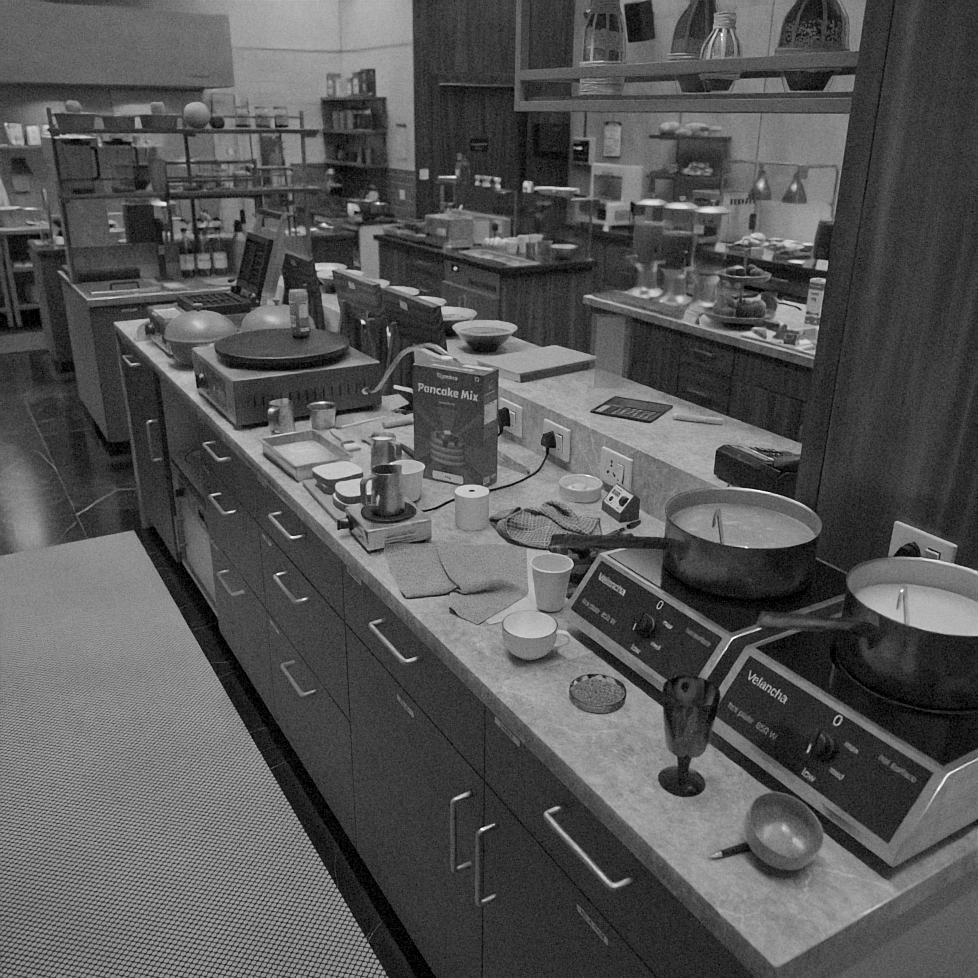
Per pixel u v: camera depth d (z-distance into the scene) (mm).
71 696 3104
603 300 5013
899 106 1414
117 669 3257
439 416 2257
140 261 5463
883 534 1580
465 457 2258
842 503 1643
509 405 2577
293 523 2297
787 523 1603
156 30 7794
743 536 1552
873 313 1519
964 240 1364
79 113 4844
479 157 9006
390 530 1936
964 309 1383
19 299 8543
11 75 7382
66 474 5008
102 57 7659
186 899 2310
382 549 1958
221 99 9153
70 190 5165
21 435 5598
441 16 8288
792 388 4018
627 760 1326
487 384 2183
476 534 2034
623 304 4886
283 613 2531
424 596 1770
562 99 2286
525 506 2182
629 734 1382
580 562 1799
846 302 1558
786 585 1476
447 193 8958
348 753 2249
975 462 1412
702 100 1861
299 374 2709
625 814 1223
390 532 1938
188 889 2340
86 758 2808
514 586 1777
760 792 1266
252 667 2975
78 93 8510
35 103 8365
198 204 9353
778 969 1009
